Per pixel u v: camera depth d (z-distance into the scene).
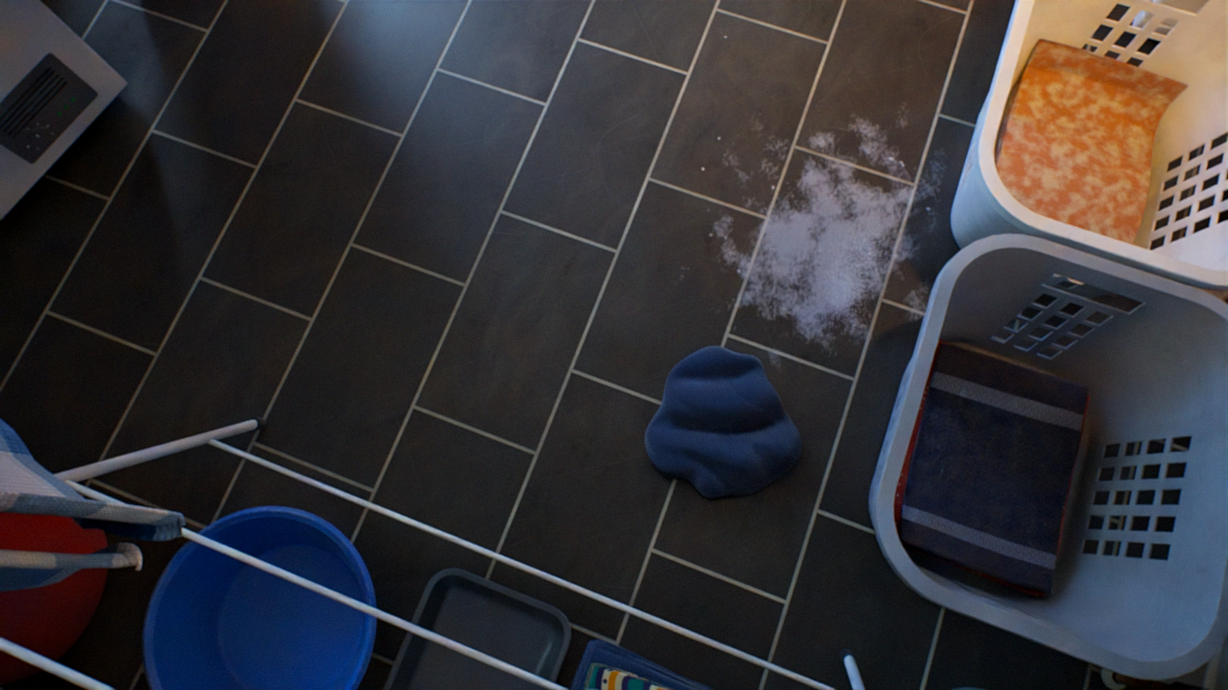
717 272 1.228
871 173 1.265
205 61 1.353
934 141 1.276
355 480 1.159
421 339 1.213
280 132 1.313
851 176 1.264
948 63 1.313
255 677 1.090
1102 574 1.014
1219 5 1.075
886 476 0.885
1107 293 1.137
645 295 1.222
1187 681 0.997
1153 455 1.010
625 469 1.153
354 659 1.065
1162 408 1.024
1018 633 0.839
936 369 1.137
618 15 1.354
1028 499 1.086
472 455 1.164
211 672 1.067
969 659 1.073
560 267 1.237
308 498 1.155
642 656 1.086
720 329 1.204
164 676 1.005
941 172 1.262
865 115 1.292
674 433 1.129
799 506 1.132
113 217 1.281
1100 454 1.105
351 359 1.208
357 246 1.256
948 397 1.126
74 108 1.243
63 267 1.261
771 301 1.213
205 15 1.377
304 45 1.356
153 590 1.127
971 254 0.951
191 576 1.056
